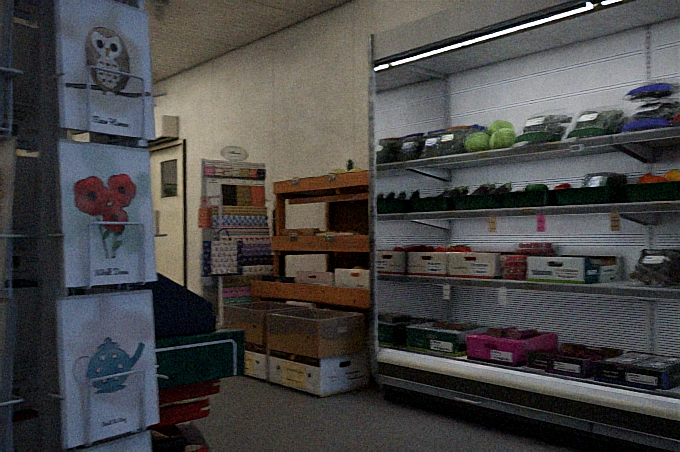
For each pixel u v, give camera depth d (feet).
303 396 12.141
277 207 16.625
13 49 3.008
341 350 12.194
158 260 26.481
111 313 2.690
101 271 2.613
